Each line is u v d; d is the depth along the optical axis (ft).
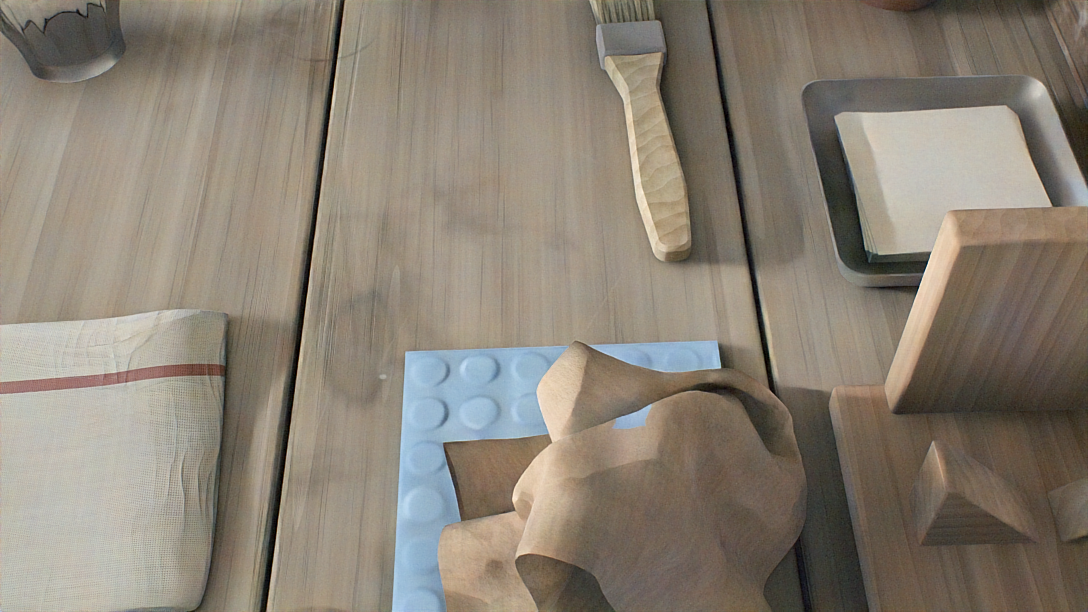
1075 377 1.551
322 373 1.731
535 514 1.278
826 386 1.709
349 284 1.832
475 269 1.848
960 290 1.402
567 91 2.093
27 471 1.614
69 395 1.686
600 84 2.104
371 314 1.796
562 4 2.240
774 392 1.713
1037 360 1.519
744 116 2.051
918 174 1.907
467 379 1.709
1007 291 1.406
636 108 2.009
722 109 2.066
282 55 2.159
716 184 1.954
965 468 1.437
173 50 2.170
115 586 1.511
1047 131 1.978
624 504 1.287
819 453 1.642
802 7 2.229
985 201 1.870
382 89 2.101
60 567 1.527
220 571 1.542
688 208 1.881
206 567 1.537
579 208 1.924
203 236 1.894
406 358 1.733
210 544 1.557
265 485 1.619
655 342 1.759
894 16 2.210
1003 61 2.132
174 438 1.643
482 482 1.500
